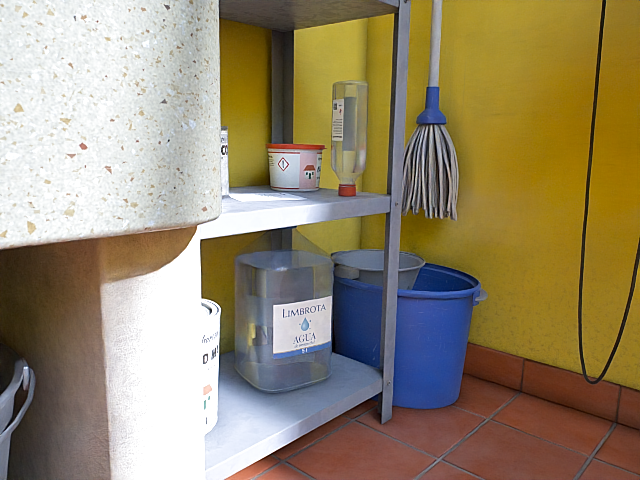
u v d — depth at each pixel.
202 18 0.364
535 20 1.134
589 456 0.995
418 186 1.263
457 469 0.945
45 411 0.512
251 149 1.183
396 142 0.993
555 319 1.182
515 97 1.181
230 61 1.110
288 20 1.064
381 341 1.106
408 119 1.369
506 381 1.265
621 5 1.026
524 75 1.163
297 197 0.951
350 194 0.990
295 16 1.028
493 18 1.193
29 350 0.520
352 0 0.904
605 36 1.050
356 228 1.502
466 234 1.301
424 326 1.106
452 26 1.259
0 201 0.286
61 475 0.504
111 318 0.408
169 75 0.350
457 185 1.242
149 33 0.336
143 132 0.342
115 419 0.422
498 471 0.941
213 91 0.385
